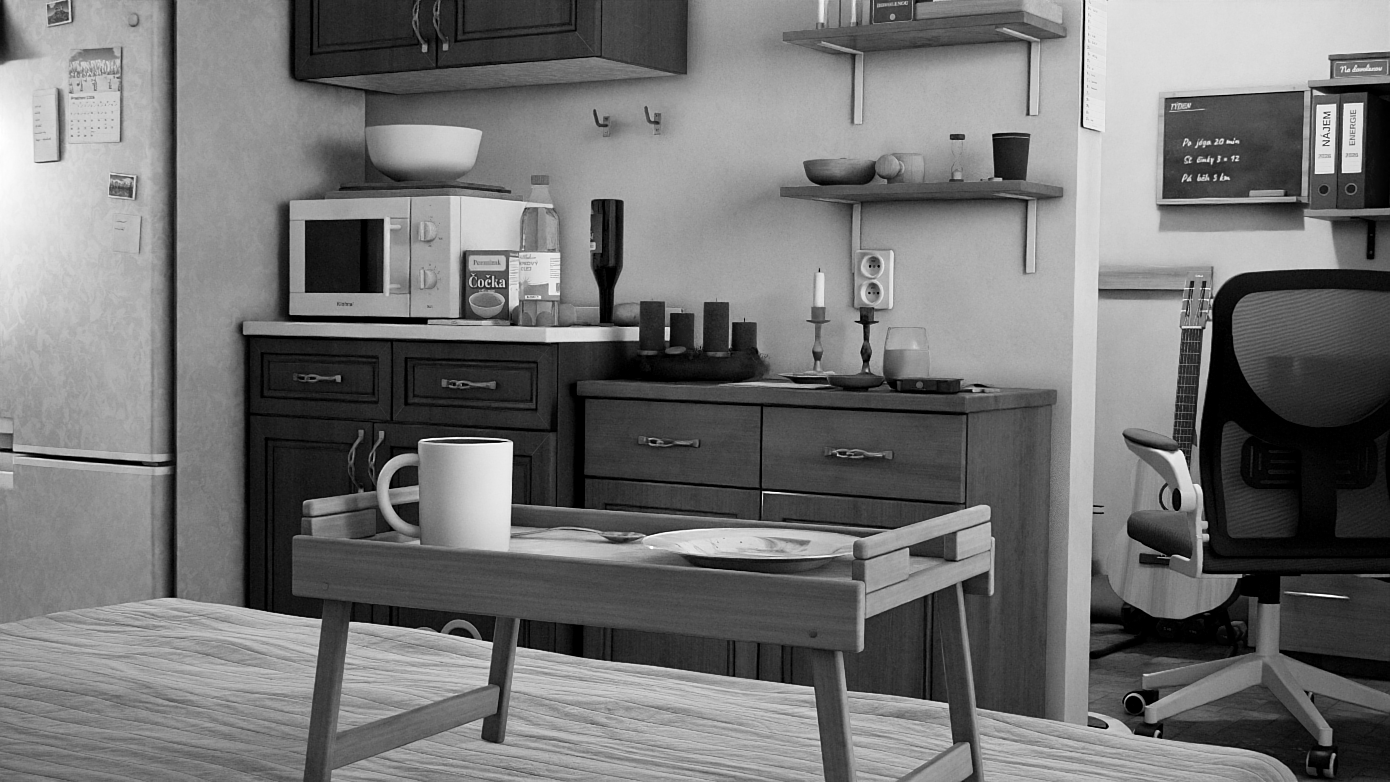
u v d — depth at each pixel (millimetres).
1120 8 5723
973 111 3467
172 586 3750
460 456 1515
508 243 3835
